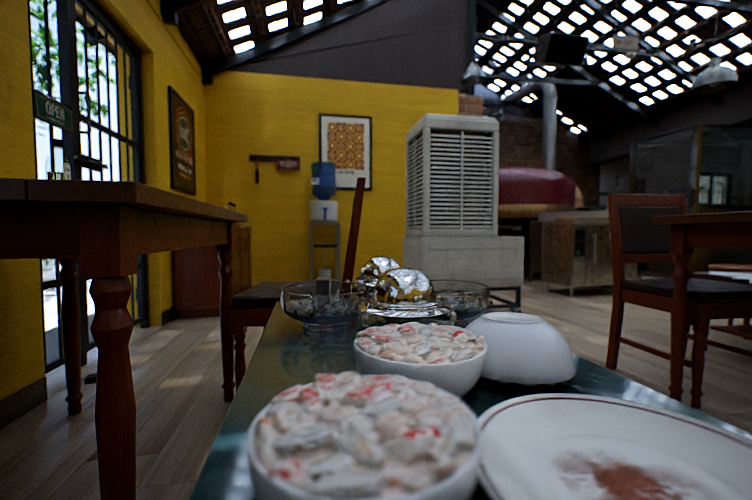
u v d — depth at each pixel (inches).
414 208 111.90
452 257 104.02
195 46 129.34
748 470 11.72
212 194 149.87
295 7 138.55
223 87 148.71
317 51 156.44
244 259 139.74
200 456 42.78
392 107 162.86
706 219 48.37
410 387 12.33
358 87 159.46
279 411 10.38
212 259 112.02
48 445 45.02
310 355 24.32
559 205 200.42
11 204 21.51
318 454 8.92
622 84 233.21
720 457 12.43
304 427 9.52
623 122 267.97
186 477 39.10
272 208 154.82
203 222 41.89
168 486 37.70
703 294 52.88
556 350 18.52
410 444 8.56
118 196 20.56
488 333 19.57
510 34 231.92
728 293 53.28
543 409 15.48
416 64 165.26
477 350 16.92
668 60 198.57
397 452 8.55
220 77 148.30
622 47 142.86
